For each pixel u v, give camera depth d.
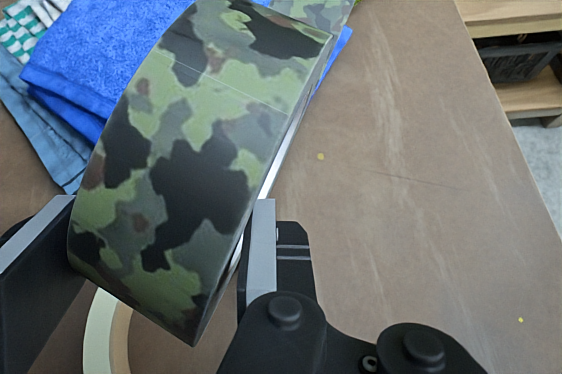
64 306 0.102
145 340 0.228
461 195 0.258
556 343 0.216
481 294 0.230
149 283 0.088
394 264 0.240
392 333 0.064
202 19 0.102
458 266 0.238
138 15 0.280
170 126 0.087
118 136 0.088
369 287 0.235
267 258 0.085
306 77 0.093
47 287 0.095
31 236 0.094
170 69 0.092
